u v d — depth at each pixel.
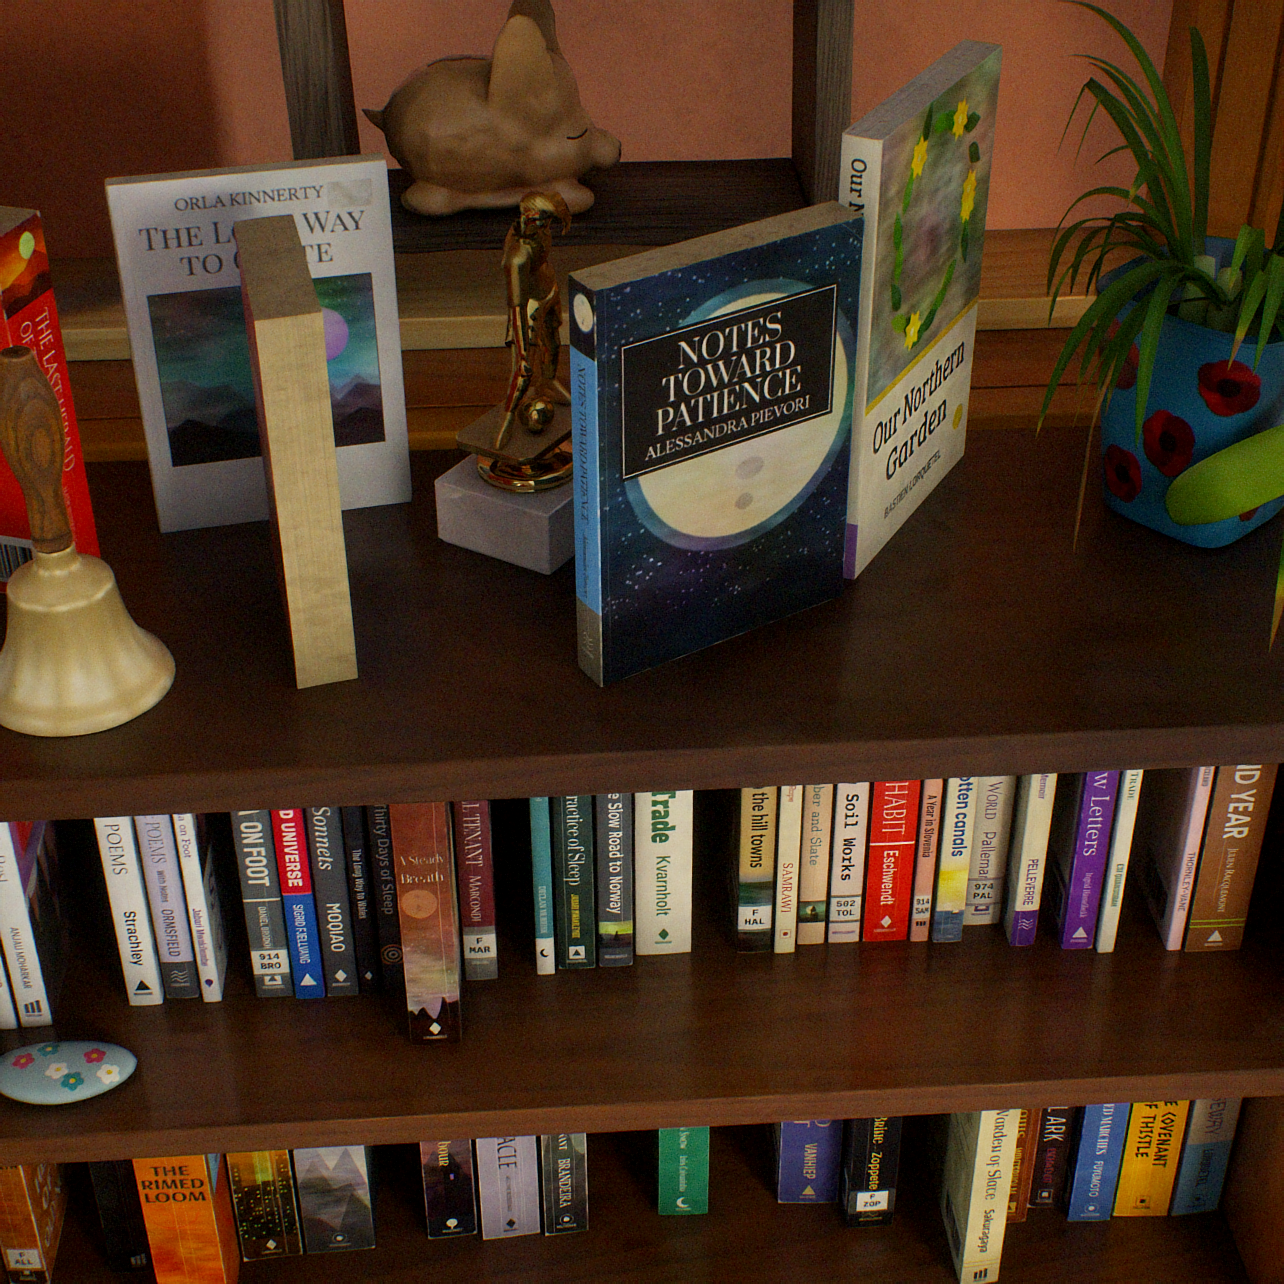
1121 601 0.952
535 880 1.029
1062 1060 1.012
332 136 1.124
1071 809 1.047
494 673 0.906
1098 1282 1.170
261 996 1.051
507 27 1.102
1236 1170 1.185
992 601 0.952
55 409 0.823
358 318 0.970
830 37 1.112
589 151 1.160
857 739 0.865
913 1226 1.203
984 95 0.946
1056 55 1.229
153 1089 0.999
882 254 0.885
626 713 0.881
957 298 0.991
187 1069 1.010
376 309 0.970
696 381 0.843
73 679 0.867
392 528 1.009
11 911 0.992
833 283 0.861
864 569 0.976
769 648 0.921
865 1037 1.026
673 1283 1.170
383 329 0.976
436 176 1.149
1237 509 0.940
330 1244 1.185
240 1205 1.158
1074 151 1.264
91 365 1.180
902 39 1.217
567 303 1.200
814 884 1.059
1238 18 1.109
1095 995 1.050
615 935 1.057
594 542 0.858
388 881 1.016
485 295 1.210
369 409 0.997
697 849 1.147
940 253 0.951
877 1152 1.168
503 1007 1.044
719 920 1.098
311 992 1.048
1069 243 1.269
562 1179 1.174
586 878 1.034
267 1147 0.989
